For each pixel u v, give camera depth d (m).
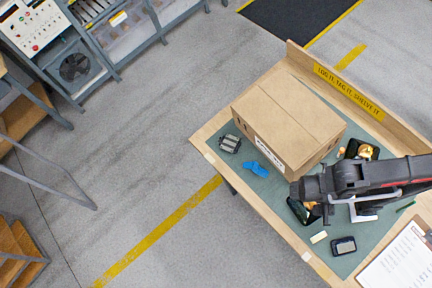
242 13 2.558
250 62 2.315
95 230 1.999
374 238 0.870
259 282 1.661
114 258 1.890
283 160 0.888
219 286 1.696
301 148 0.885
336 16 2.346
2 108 2.462
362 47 2.173
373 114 1.015
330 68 1.055
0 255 1.509
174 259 1.815
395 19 2.228
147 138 2.217
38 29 1.705
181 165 2.071
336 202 0.606
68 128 2.357
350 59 2.149
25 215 2.169
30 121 2.286
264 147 0.979
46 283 1.901
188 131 2.170
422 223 0.849
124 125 2.311
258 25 2.463
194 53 2.471
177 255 1.822
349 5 2.374
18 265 1.724
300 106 0.945
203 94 2.277
